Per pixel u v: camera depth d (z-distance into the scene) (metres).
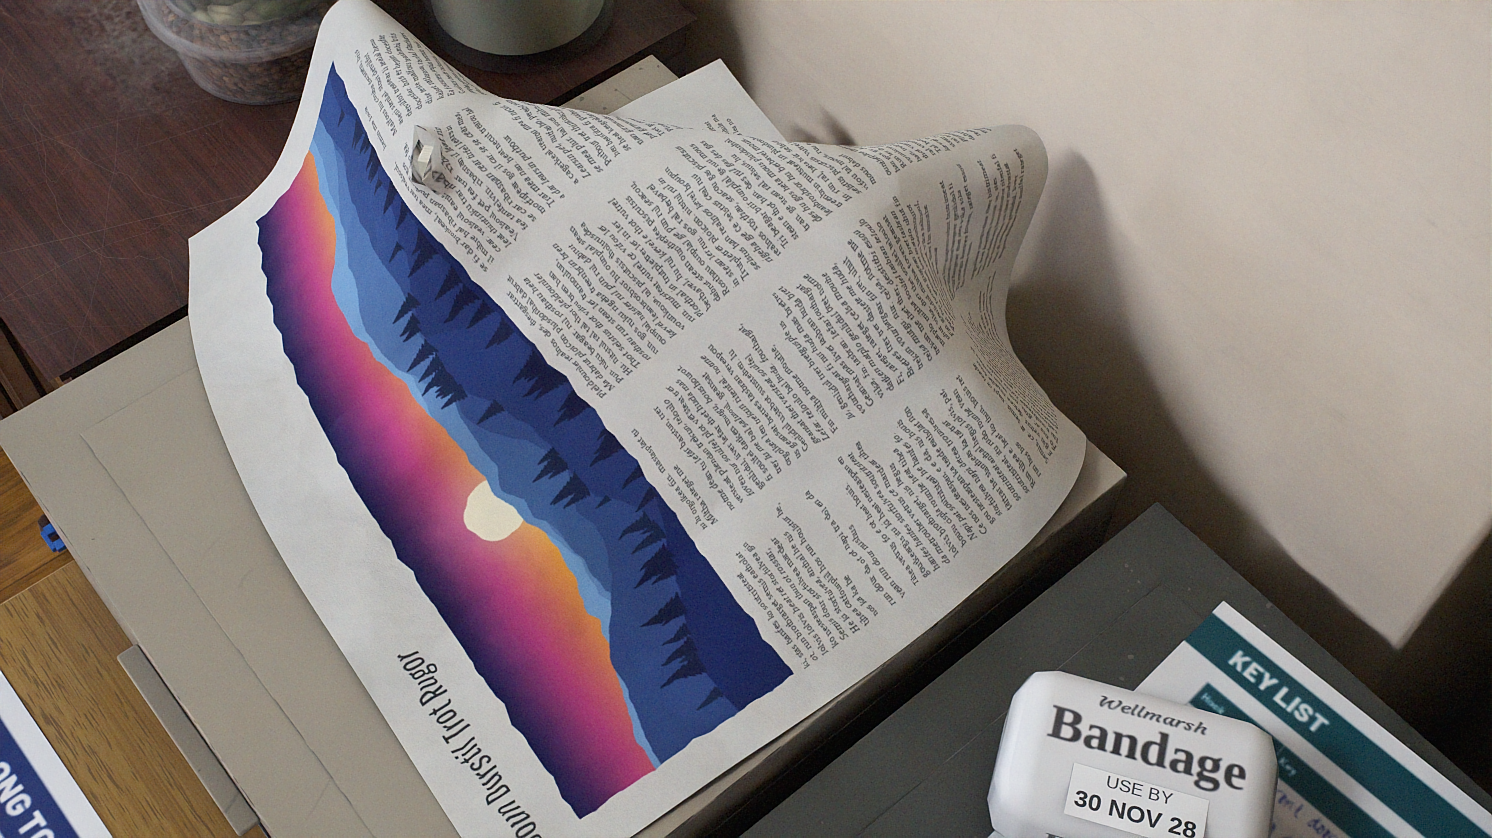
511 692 0.456
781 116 0.671
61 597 0.581
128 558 0.482
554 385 0.479
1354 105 0.431
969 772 0.457
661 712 0.453
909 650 0.471
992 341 0.528
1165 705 0.433
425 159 0.466
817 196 0.457
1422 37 0.402
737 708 0.454
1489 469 0.463
